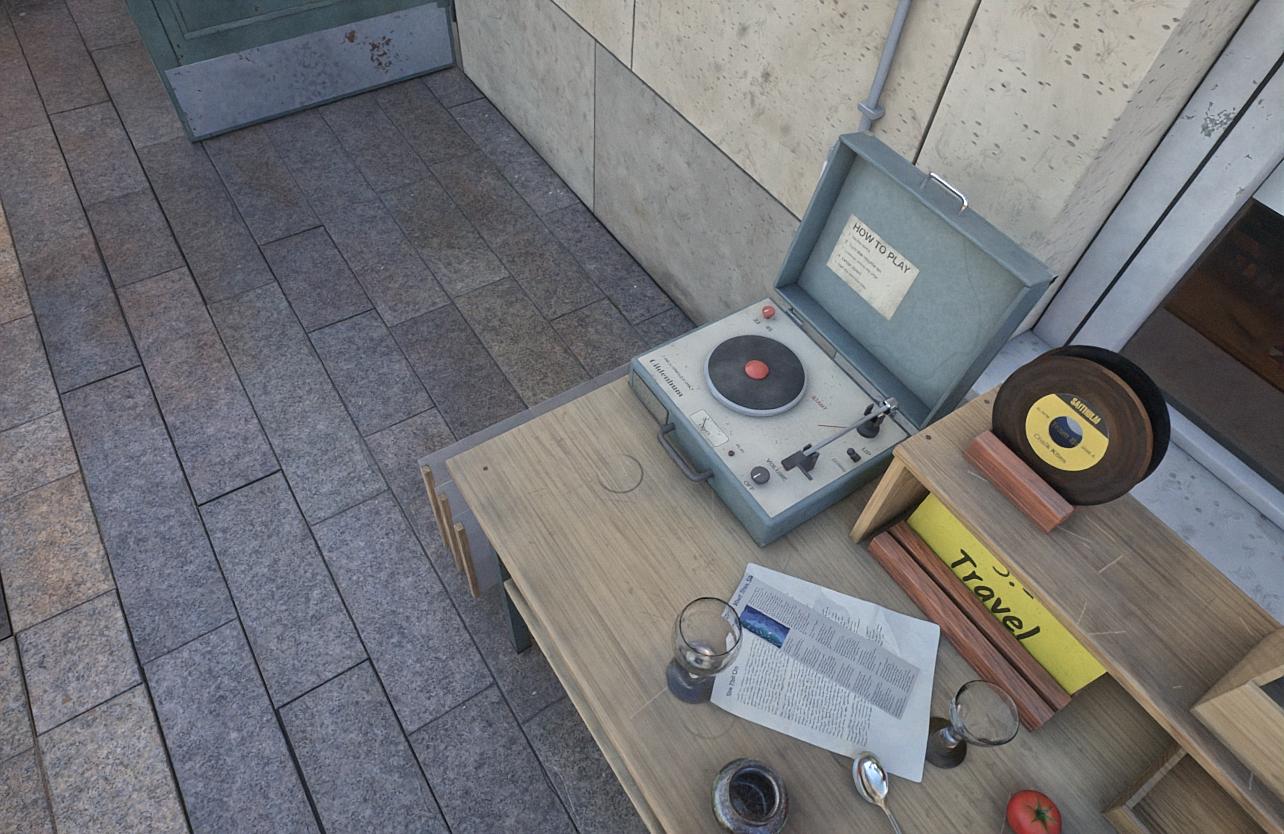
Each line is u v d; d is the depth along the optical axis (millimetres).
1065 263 1446
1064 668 993
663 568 1102
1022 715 993
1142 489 1405
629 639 1038
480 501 1147
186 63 2603
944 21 1270
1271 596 1293
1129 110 1110
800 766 956
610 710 981
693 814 917
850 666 1032
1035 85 1188
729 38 1729
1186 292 1729
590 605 1062
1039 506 883
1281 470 1413
